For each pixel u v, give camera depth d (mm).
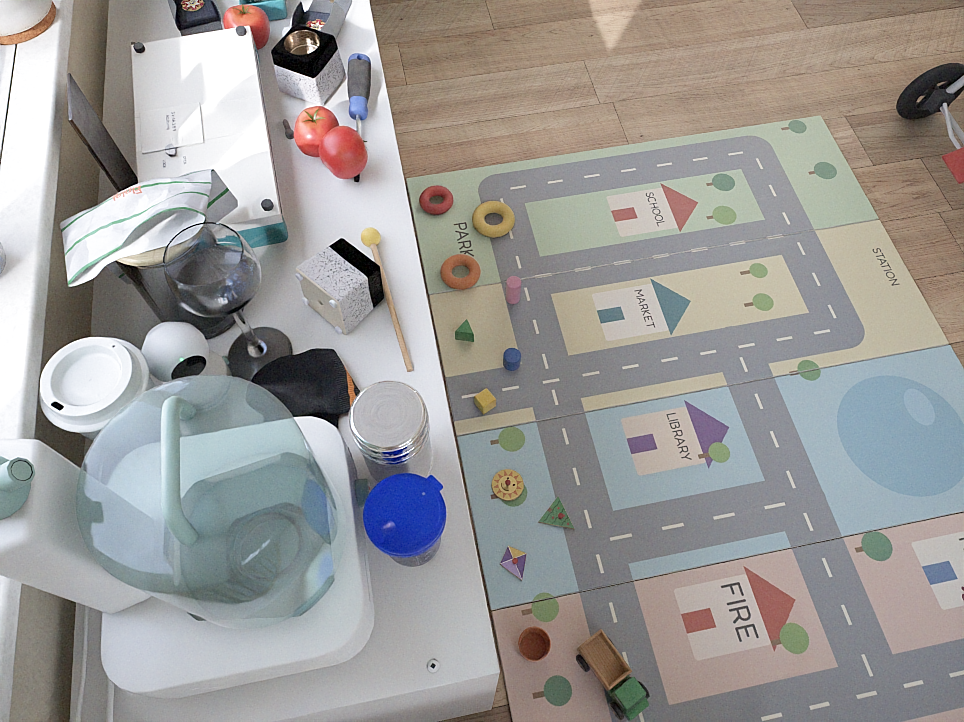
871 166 1965
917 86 1919
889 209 1898
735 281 1781
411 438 650
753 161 1959
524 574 1458
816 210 1882
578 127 2029
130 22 1100
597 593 1441
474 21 2231
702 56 2161
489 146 1996
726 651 1392
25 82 812
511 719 1347
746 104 2070
